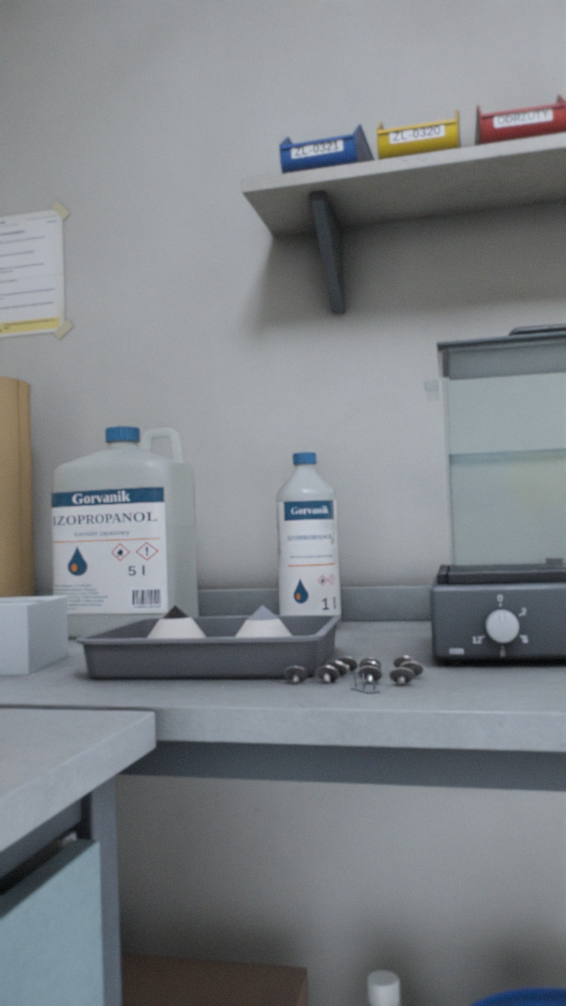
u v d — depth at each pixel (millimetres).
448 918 1204
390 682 718
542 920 1173
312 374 1277
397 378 1245
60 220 1389
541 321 1196
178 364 1332
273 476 1288
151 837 1320
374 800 1235
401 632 1065
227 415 1309
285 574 1130
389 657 859
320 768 659
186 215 1336
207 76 1333
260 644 749
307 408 1277
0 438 1191
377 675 716
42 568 1381
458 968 1199
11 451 1203
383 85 1263
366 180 1099
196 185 1333
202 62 1336
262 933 1271
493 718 592
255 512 1293
